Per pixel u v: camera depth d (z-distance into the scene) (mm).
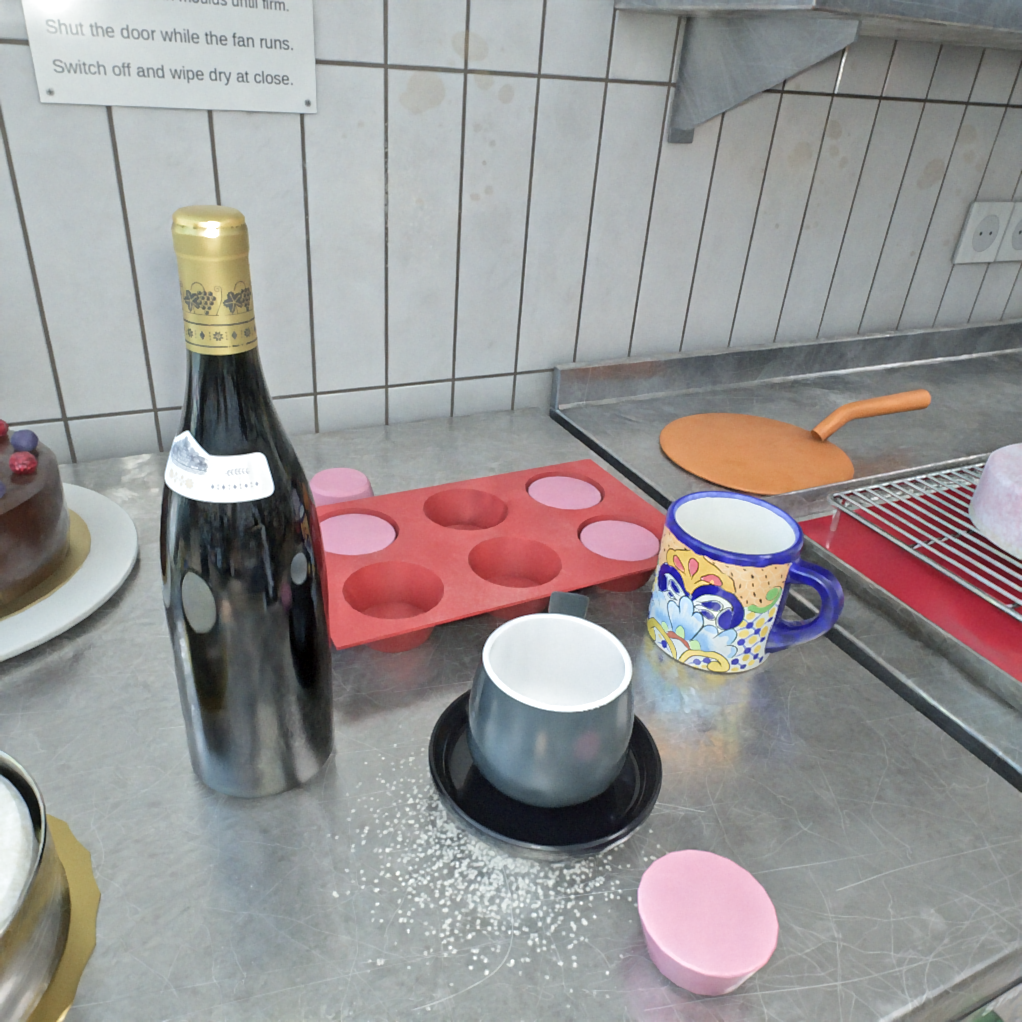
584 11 785
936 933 404
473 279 867
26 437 593
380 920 390
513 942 385
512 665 477
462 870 417
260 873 407
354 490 698
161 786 449
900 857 442
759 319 1069
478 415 929
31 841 360
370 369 865
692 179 925
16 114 635
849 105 970
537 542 633
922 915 413
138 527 676
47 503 569
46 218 676
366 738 490
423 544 617
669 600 563
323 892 401
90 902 386
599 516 675
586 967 377
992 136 1094
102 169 677
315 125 730
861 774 493
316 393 853
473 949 381
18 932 326
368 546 615
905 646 607
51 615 551
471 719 433
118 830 423
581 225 892
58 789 443
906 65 978
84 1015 344
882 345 1158
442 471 802
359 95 734
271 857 416
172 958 368
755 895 383
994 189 1144
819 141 976
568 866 423
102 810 433
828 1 591
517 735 405
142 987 356
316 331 820
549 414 980
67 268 700
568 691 490
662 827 449
